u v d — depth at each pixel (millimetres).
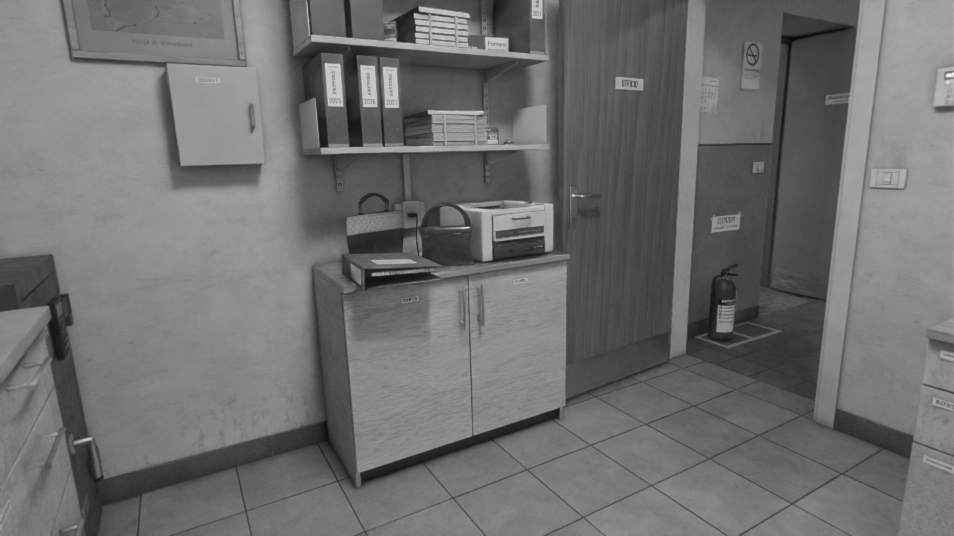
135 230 1862
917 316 2018
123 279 1868
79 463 1670
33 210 1713
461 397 2149
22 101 1655
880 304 2121
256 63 1967
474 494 1947
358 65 1853
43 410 1183
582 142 2437
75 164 1747
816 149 4183
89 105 1740
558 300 2325
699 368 3015
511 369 2256
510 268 2167
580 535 1723
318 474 2097
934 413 1445
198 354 2031
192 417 2058
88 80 1729
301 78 2054
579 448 2231
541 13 2193
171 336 1974
